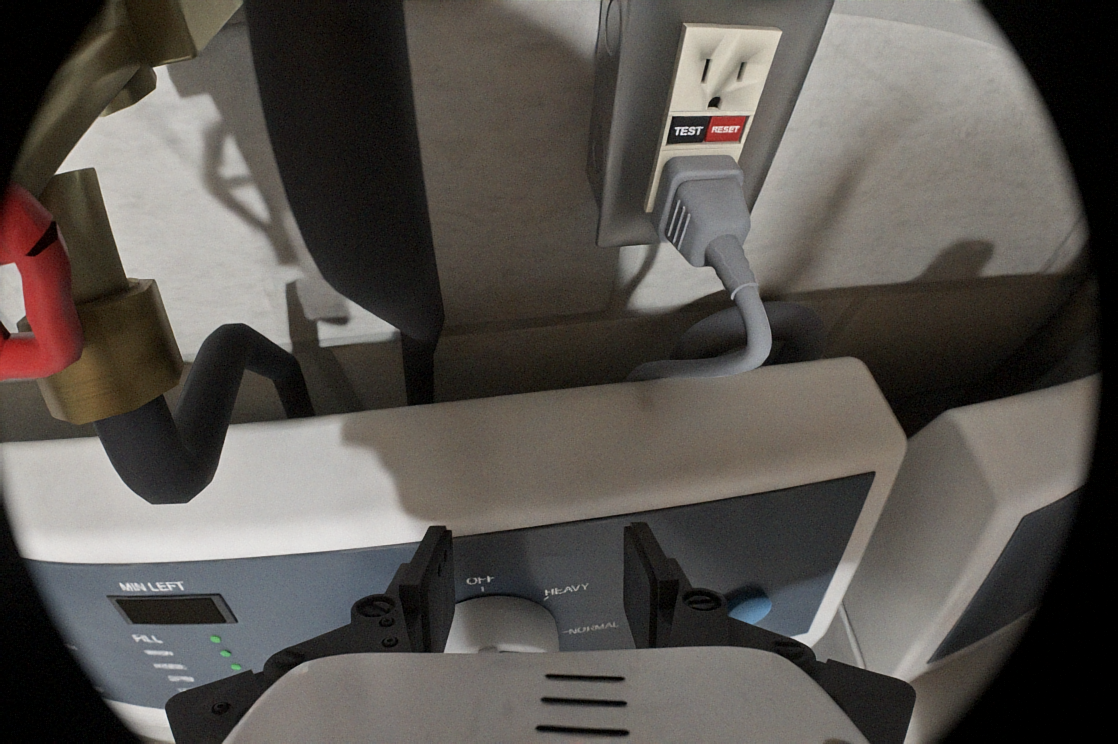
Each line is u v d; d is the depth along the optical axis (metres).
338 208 0.056
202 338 0.296
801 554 0.235
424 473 0.202
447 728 0.064
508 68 0.195
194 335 0.292
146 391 0.104
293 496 0.194
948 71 0.214
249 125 0.195
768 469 0.207
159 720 0.251
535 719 0.066
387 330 0.317
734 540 0.221
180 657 0.214
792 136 0.239
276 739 0.061
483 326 0.331
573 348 0.364
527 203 0.251
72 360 0.079
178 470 0.120
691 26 0.140
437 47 0.184
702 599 0.114
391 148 0.055
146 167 0.200
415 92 0.197
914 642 0.252
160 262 0.243
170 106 0.181
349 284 0.068
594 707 0.069
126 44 0.101
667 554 0.219
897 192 0.279
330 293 0.282
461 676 0.078
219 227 0.233
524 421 0.217
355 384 0.362
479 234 0.263
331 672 0.078
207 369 0.162
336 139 0.051
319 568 0.194
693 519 0.210
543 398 0.225
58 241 0.061
